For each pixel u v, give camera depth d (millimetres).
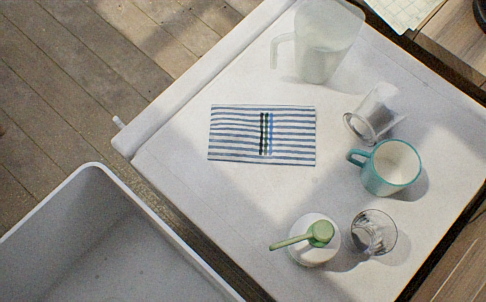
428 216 783
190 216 781
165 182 801
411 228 775
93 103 1785
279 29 915
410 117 848
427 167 814
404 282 744
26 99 1789
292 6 954
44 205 779
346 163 816
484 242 729
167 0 1960
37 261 891
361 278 746
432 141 832
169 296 1016
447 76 1025
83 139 1732
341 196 794
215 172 808
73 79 1824
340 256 758
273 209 785
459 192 798
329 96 863
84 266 1038
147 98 1795
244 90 866
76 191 832
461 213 802
